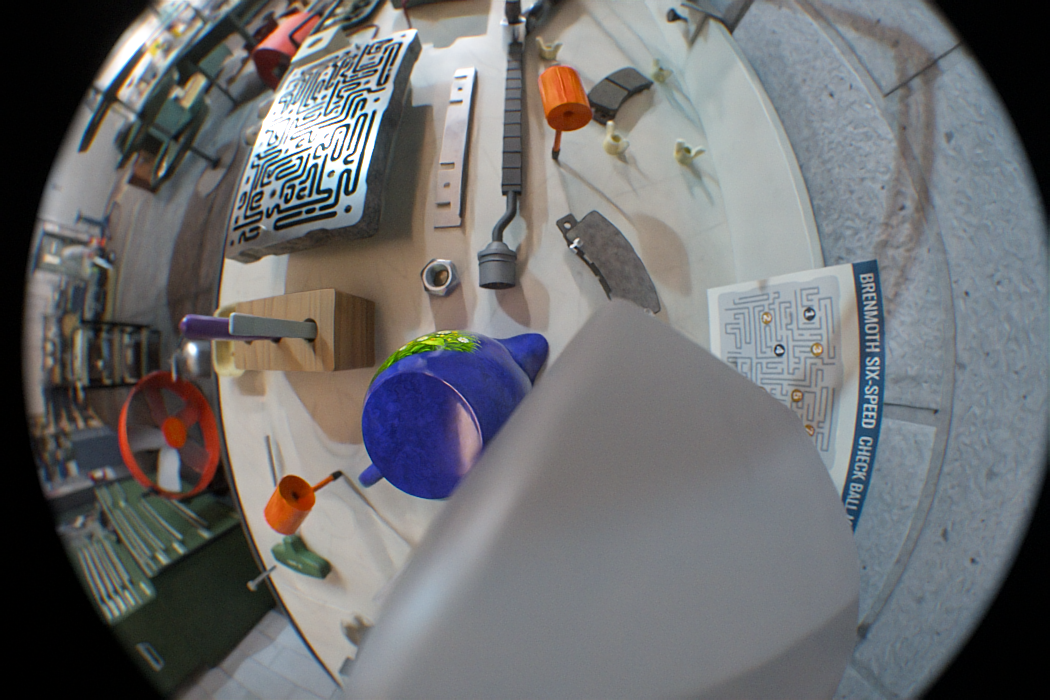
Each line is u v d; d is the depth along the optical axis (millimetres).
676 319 250
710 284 253
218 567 550
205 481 773
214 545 593
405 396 118
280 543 218
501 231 225
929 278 66
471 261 243
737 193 230
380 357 237
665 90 258
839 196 129
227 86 854
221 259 223
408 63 193
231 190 1092
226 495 963
